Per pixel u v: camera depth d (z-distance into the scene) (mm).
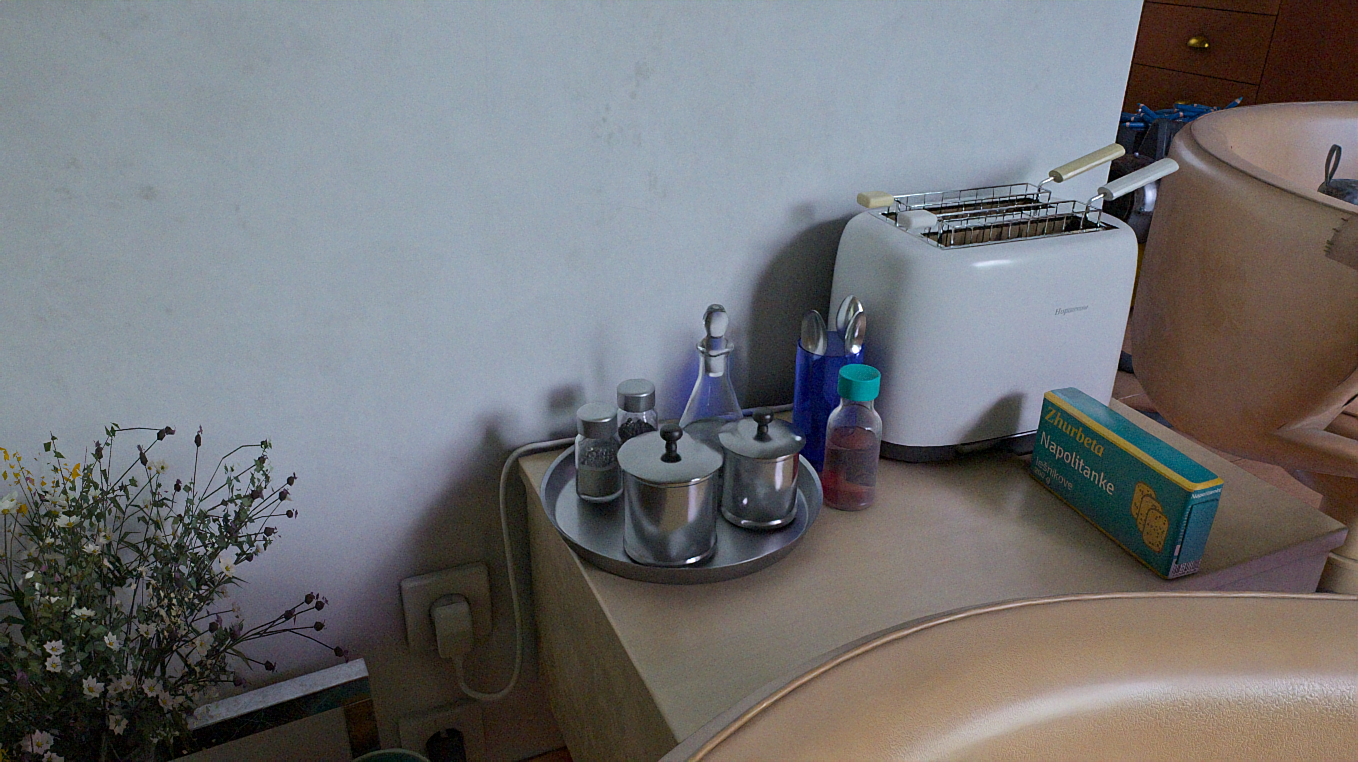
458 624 932
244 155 729
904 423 873
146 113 693
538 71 790
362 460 865
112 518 798
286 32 707
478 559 956
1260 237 1034
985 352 850
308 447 841
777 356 1001
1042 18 963
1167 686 362
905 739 323
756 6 841
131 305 739
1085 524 814
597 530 795
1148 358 1259
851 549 779
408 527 911
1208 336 1128
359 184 770
